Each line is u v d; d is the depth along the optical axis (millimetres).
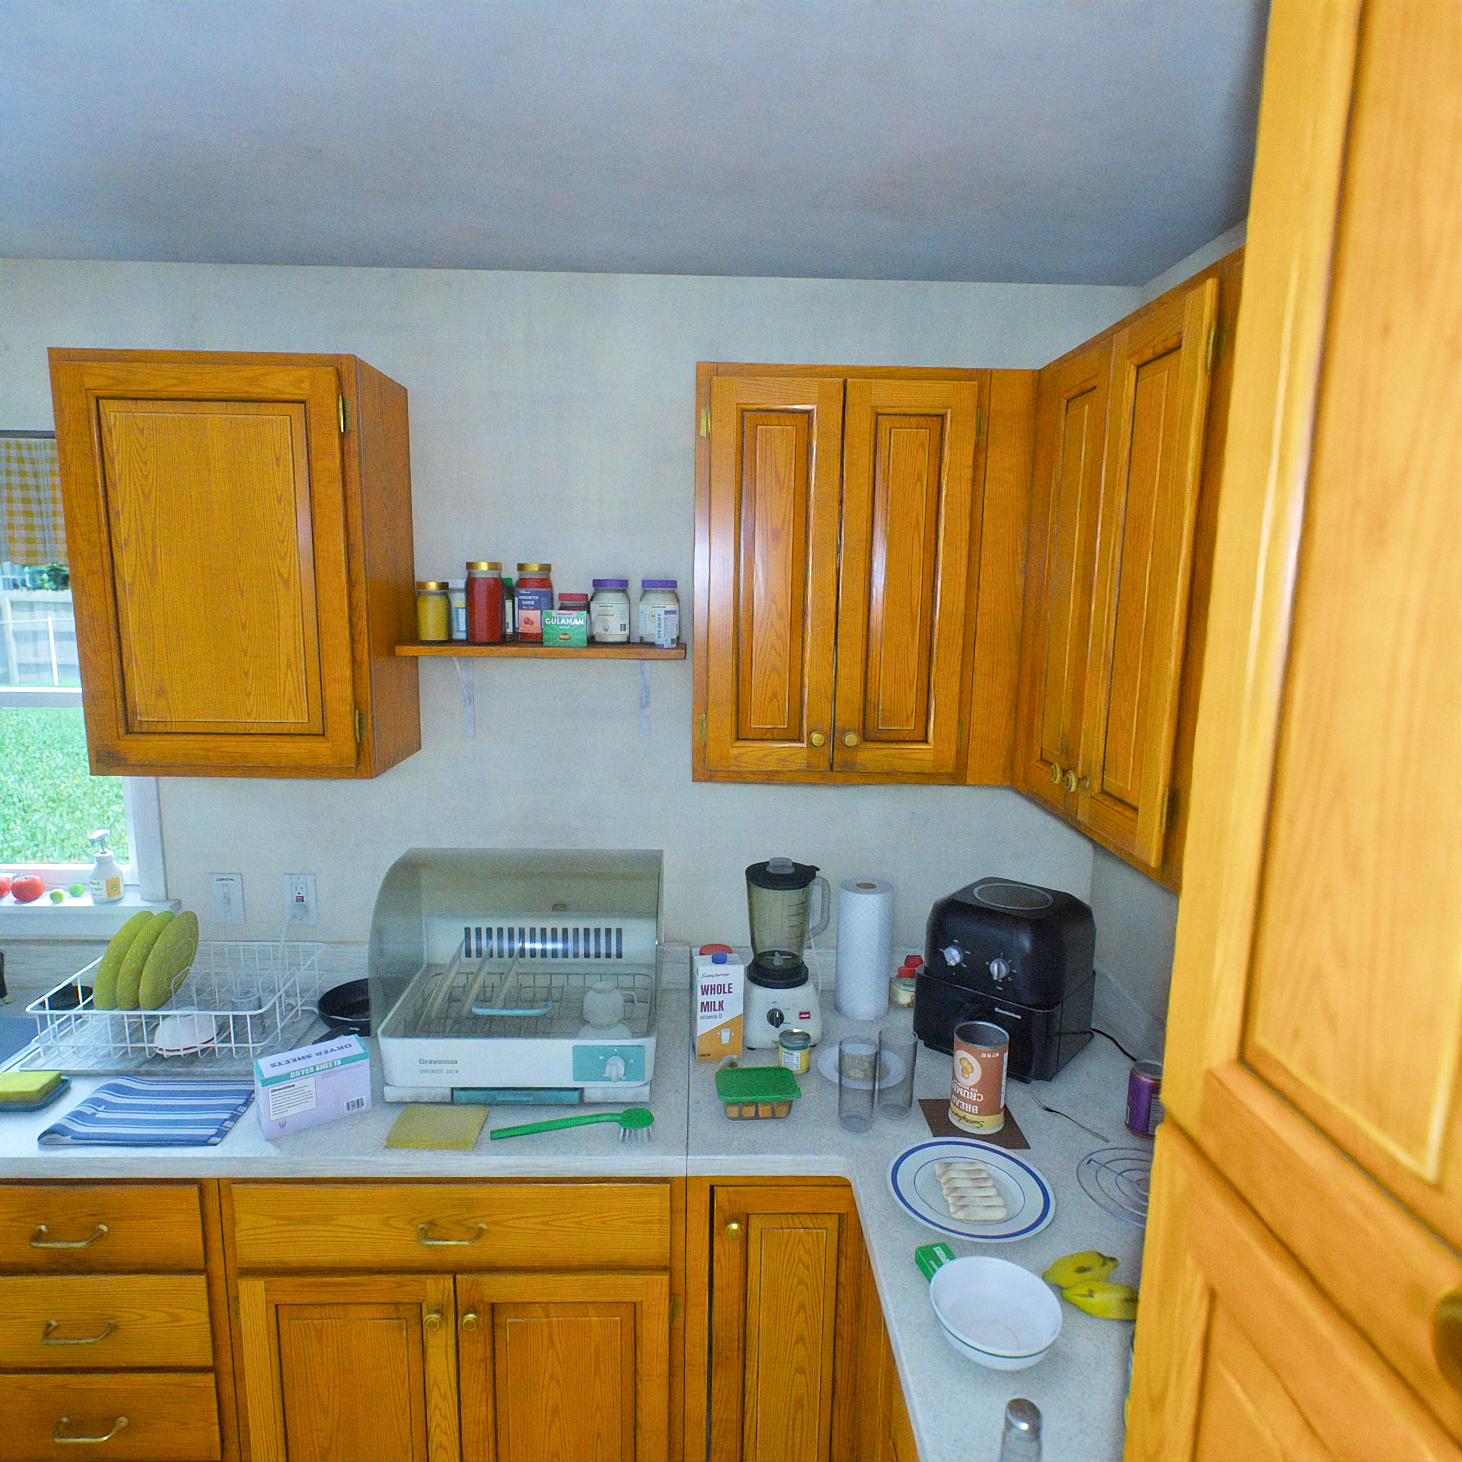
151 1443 1609
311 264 1875
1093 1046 1913
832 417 1647
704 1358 1633
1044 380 1636
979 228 1628
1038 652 1595
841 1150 1551
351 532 1678
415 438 1945
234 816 2069
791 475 1663
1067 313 1937
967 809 2110
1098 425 1365
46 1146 1528
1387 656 372
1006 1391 1094
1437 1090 345
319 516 1653
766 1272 1609
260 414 1625
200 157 1396
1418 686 356
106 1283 1559
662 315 1917
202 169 1438
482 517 1975
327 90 1196
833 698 1799
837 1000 2043
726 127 1277
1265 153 455
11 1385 1584
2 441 1856
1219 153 1331
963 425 1655
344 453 1655
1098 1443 1029
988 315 1934
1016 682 1755
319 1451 1621
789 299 1918
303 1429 1613
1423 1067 351
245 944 2042
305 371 1611
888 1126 1621
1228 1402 476
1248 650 464
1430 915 349
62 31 1074
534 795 2079
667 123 1269
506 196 1522
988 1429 1044
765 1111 1635
